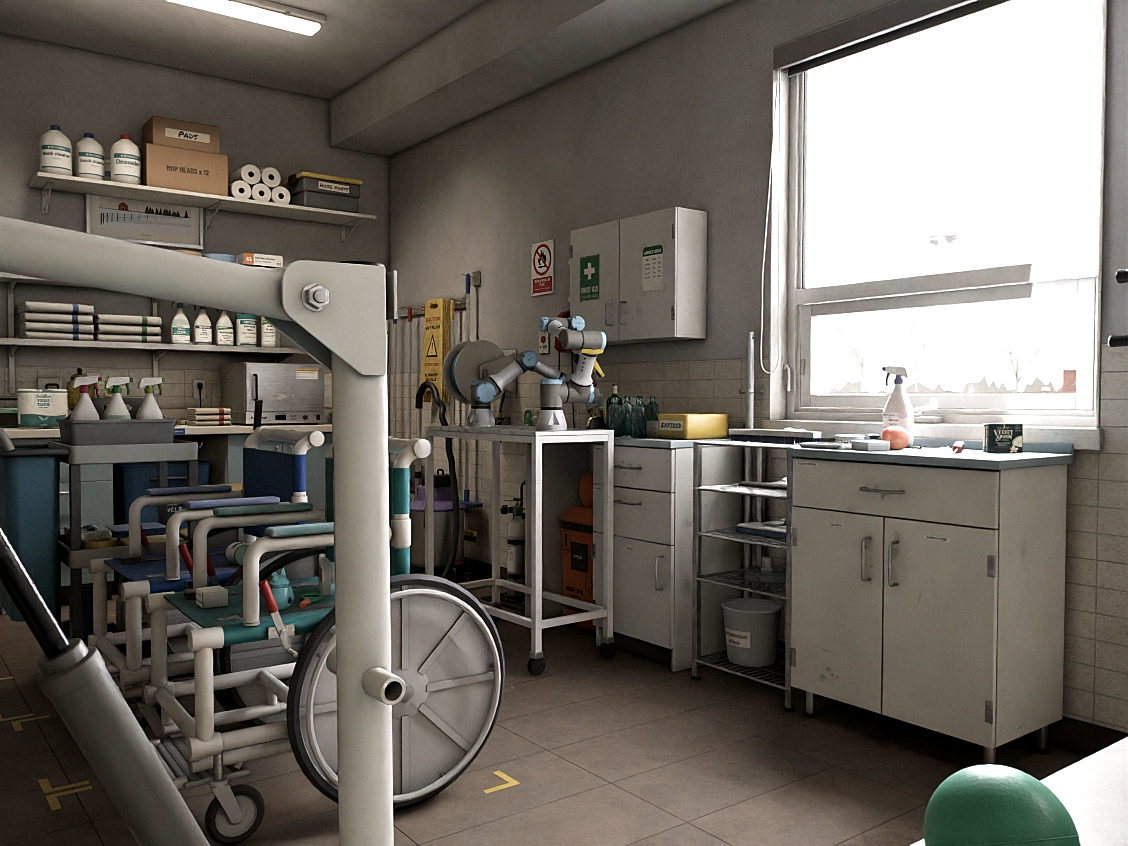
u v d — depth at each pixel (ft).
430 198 19.377
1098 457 8.993
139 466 16.225
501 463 17.366
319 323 3.168
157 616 8.353
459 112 17.581
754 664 11.219
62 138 16.161
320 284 3.166
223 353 18.784
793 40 11.831
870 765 8.885
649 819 7.735
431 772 8.060
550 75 15.549
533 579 11.705
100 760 2.838
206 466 16.929
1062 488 9.095
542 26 13.781
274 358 19.414
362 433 3.299
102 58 17.321
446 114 17.707
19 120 16.544
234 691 8.956
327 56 17.405
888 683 9.260
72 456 10.494
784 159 12.259
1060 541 9.097
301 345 3.355
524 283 16.697
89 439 11.140
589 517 13.865
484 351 16.599
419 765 7.992
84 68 17.145
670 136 13.651
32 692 11.012
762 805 8.006
